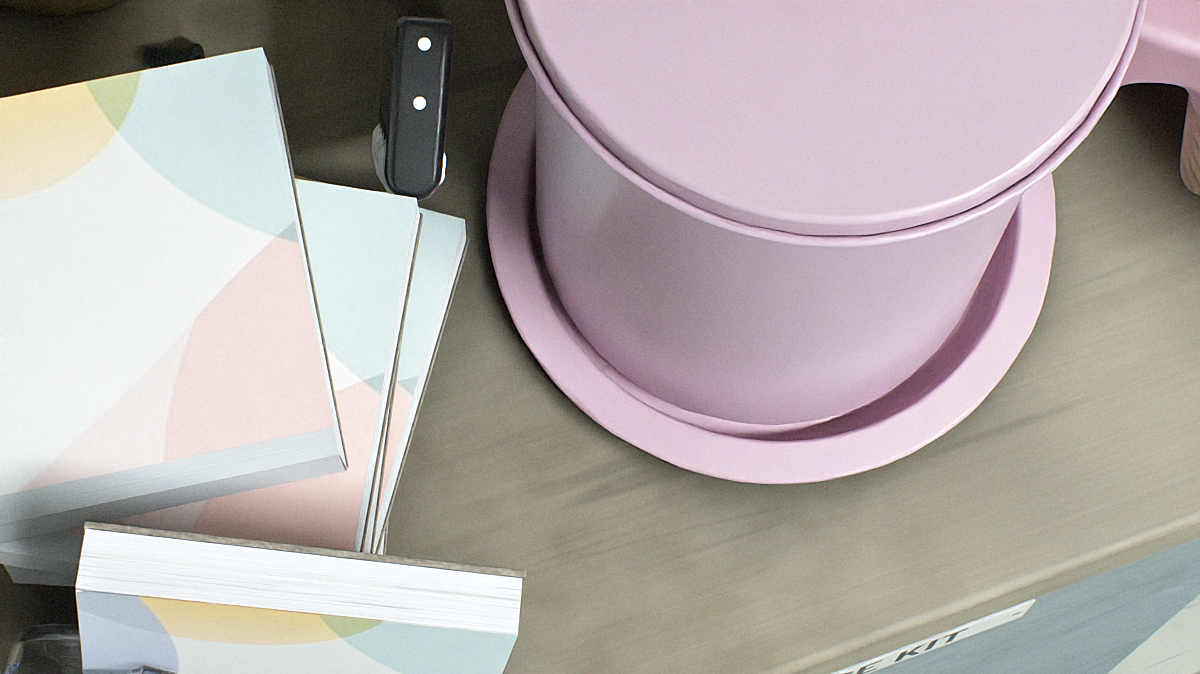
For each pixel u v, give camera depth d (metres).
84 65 0.707
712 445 0.664
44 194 0.601
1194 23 0.556
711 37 0.522
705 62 0.520
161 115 0.606
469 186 0.698
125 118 0.605
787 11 0.524
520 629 0.658
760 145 0.515
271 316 0.595
